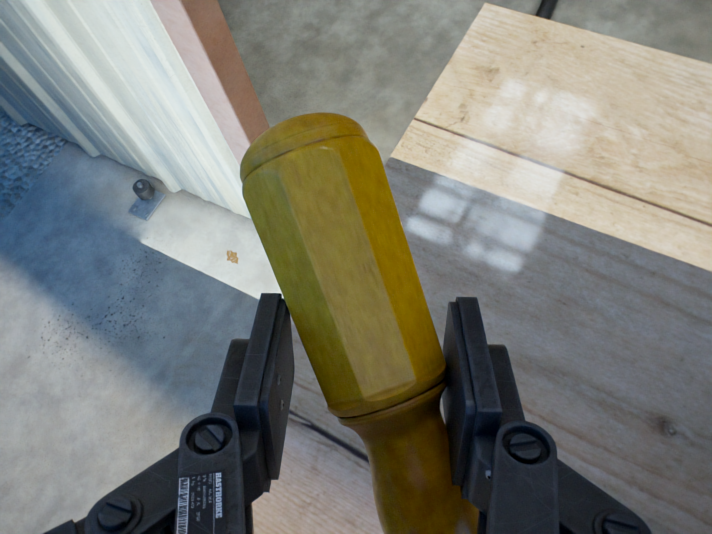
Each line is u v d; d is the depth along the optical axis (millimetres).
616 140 540
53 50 1223
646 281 480
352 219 141
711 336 455
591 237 503
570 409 447
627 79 566
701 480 415
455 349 141
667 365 450
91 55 1151
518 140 555
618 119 549
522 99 574
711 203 501
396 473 145
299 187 141
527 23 613
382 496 148
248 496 129
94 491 1337
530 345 472
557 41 598
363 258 141
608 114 553
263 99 1757
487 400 124
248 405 123
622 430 436
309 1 1905
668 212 503
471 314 146
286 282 148
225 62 934
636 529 108
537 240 509
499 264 505
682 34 1637
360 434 151
